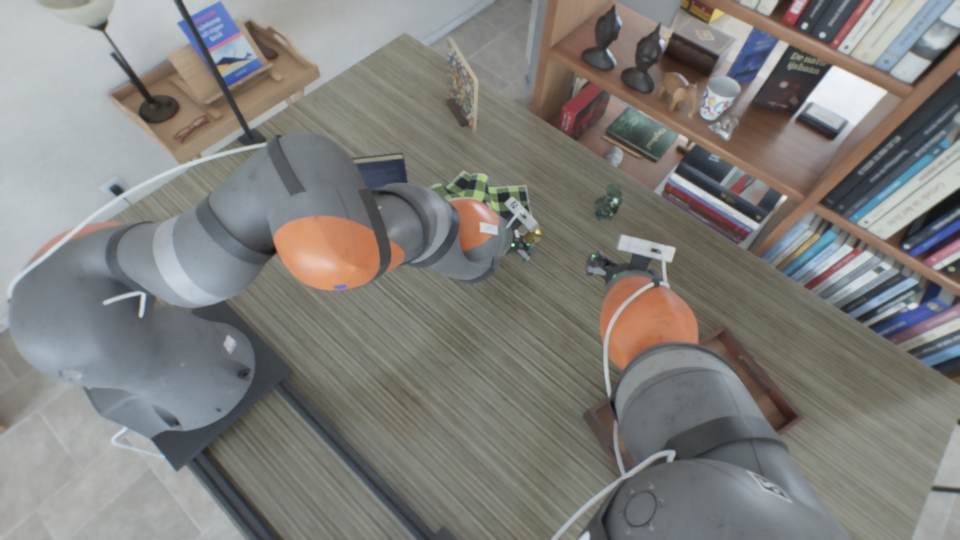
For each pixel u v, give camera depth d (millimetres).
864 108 2847
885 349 1208
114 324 715
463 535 980
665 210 1388
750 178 1360
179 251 650
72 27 1598
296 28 2222
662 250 759
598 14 1505
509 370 1146
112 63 1746
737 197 1334
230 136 2297
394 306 1214
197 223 653
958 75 856
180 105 1813
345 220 628
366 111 1529
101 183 1970
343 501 1001
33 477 1761
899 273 1168
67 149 1802
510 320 1207
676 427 449
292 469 1026
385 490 986
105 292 712
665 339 622
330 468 1030
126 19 1698
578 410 1108
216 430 1023
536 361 1159
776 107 1327
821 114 1305
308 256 617
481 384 1128
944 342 1210
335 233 618
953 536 1783
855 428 1112
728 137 1270
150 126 1759
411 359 1150
